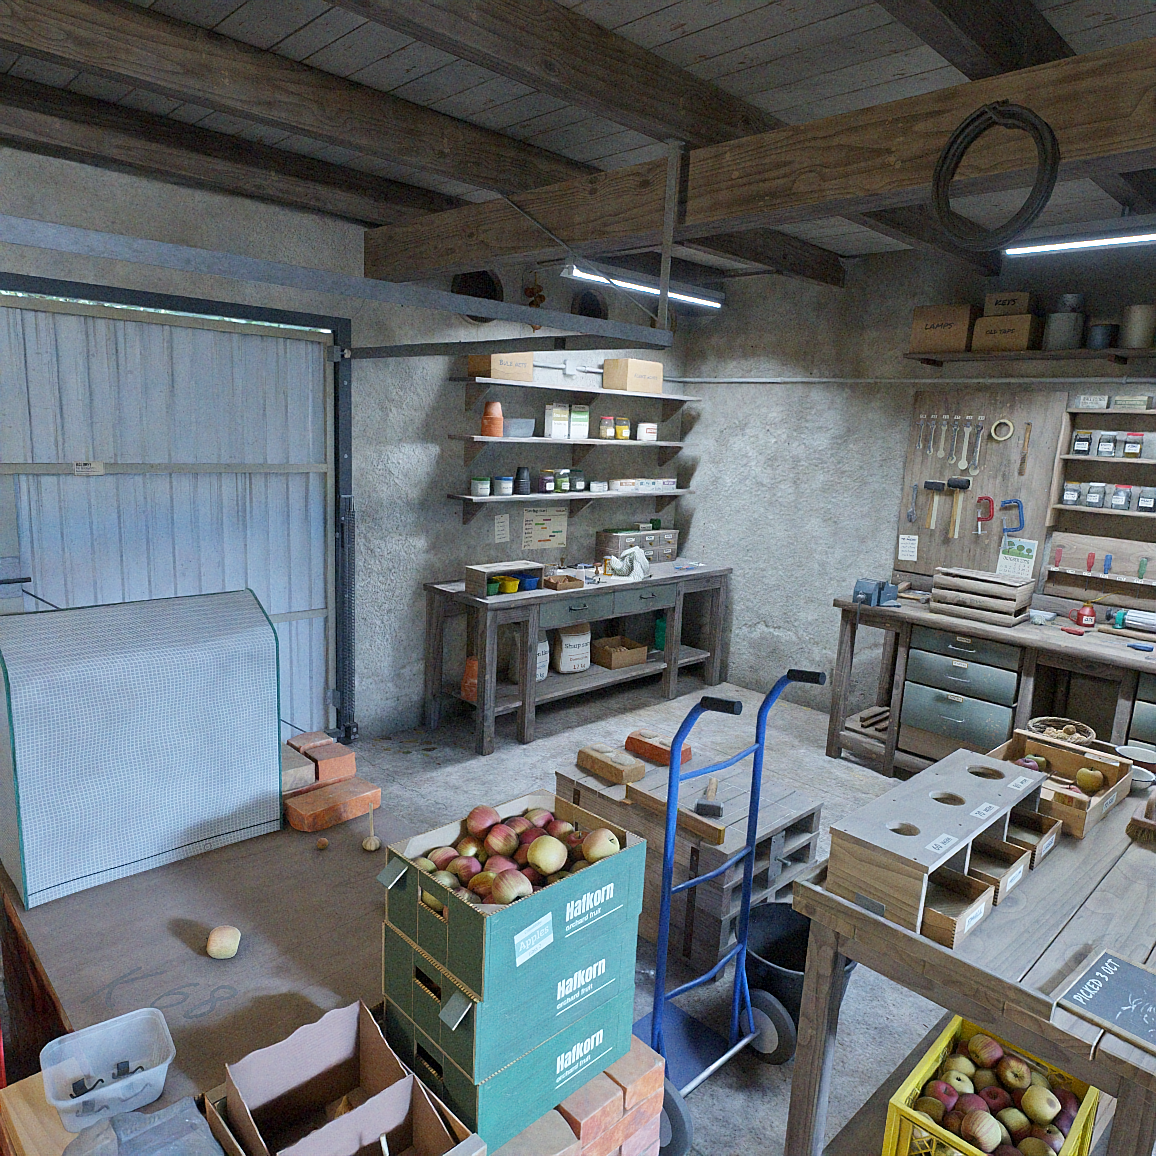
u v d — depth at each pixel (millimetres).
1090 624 3933
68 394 3256
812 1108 1725
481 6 1910
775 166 2350
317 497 4061
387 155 2758
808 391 5059
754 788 2157
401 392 4208
